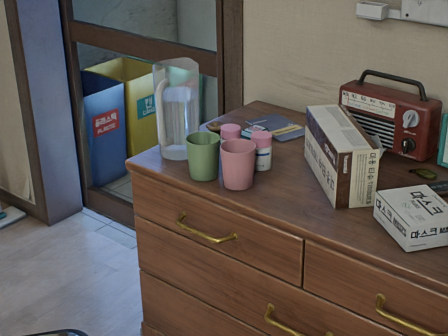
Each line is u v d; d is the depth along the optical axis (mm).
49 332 1375
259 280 1277
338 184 1206
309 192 1288
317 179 1335
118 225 2641
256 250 1254
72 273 2360
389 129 1401
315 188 1302
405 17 1372
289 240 1190
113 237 2564
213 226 1308
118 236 2570
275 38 1644
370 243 1127
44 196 2585
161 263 1460
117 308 2183
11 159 2673
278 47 1648
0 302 2222
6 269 2389
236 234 1271
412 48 1425
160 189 1373
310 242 1162
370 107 1417
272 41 1653
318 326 1218
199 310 1431
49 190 2590
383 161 1401
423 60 1419
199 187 1314
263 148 1352
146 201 1417
